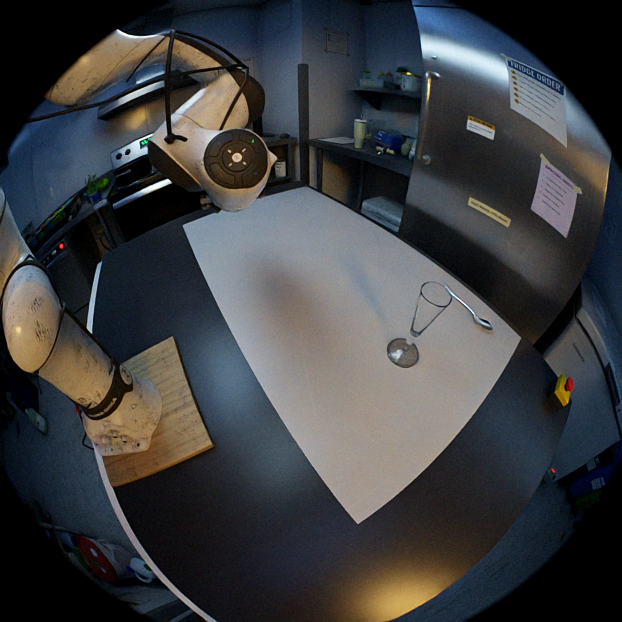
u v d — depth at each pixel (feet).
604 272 1.346
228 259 2.330
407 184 5.023
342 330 1.746
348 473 1.116
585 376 1.339
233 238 2.594
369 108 4.456
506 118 1.021
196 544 0.774
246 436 1.260
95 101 1.636
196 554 0.720
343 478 1.098
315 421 1.321
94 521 1.517
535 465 0.885
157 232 2.872
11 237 0.214
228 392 1.440
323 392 1.440
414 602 0.358
